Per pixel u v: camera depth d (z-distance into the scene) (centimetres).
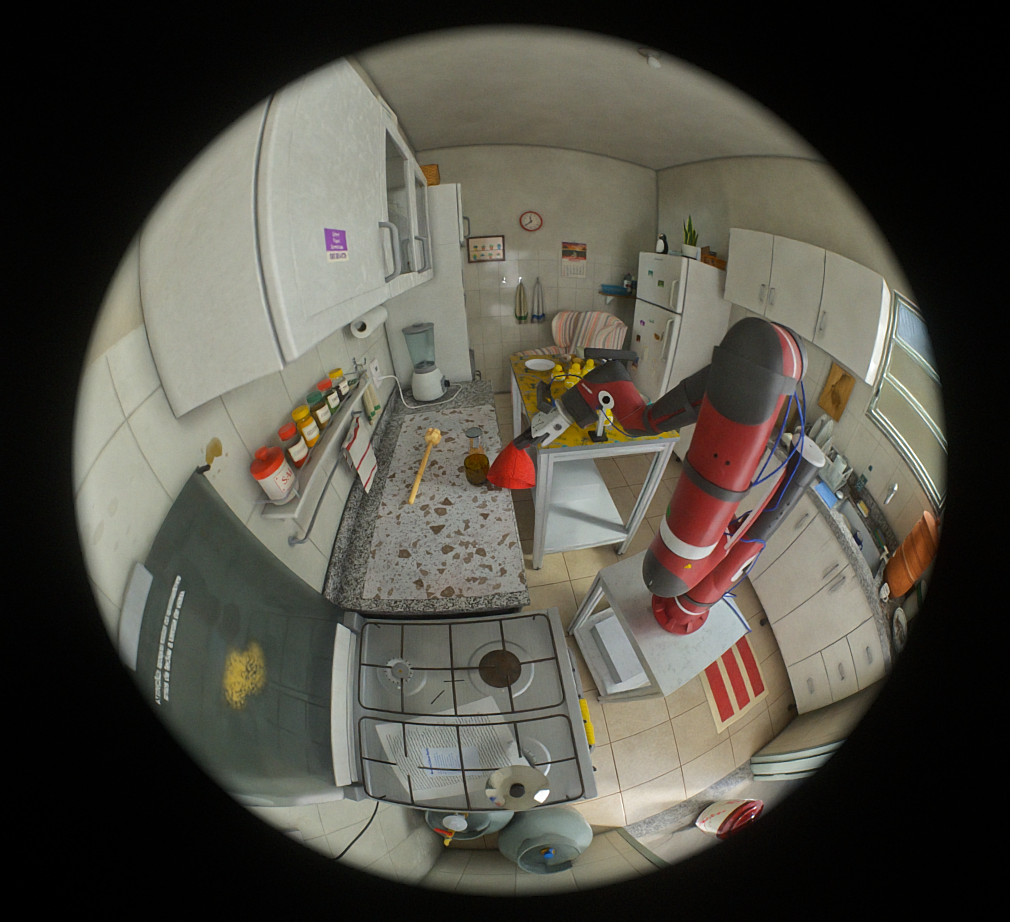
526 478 82.3
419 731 36.7
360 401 95.8
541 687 46.1
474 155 144.1
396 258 42.2
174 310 10.3
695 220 145.3
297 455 46.8
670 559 37.7
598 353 78.8
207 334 14.6
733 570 44.6
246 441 36.7
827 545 63.3
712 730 63.8
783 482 31.2
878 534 40.1
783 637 77.8
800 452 25.5
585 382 64.9
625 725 81.8
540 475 106.0
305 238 16.9
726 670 89.0
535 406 118.7
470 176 160.7
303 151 8.8
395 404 134.7
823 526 67.7
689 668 50.5
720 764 43.2
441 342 134.4
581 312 245.6
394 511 81.7
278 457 37.9
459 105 65.2
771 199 58.6
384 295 45.4
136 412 10.0
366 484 82.8
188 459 21.5
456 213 91.5
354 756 27.6
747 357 20.5
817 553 69.3
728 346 22.7
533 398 124.2
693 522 32.2
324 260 22.0
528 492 204.8
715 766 43.7
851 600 38.7
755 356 19.7
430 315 124.0
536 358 163.6
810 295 62.3
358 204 26.2
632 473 215.1
